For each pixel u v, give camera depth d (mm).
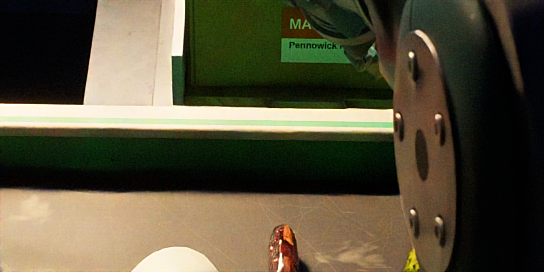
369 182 1040
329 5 684
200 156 1043
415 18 342
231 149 1039
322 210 1017
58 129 1025
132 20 1631
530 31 302
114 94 1532
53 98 2368
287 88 1273
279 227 973
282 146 1037
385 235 1000
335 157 1044
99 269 970
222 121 1032
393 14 429
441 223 330
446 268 331
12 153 1041
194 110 1040
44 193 1024
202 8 1220
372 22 448
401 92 357
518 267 310
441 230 329
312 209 1017
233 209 1016
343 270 974
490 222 307
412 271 860
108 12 1641
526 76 298
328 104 1248
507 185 301
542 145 296
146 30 1617
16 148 1038
